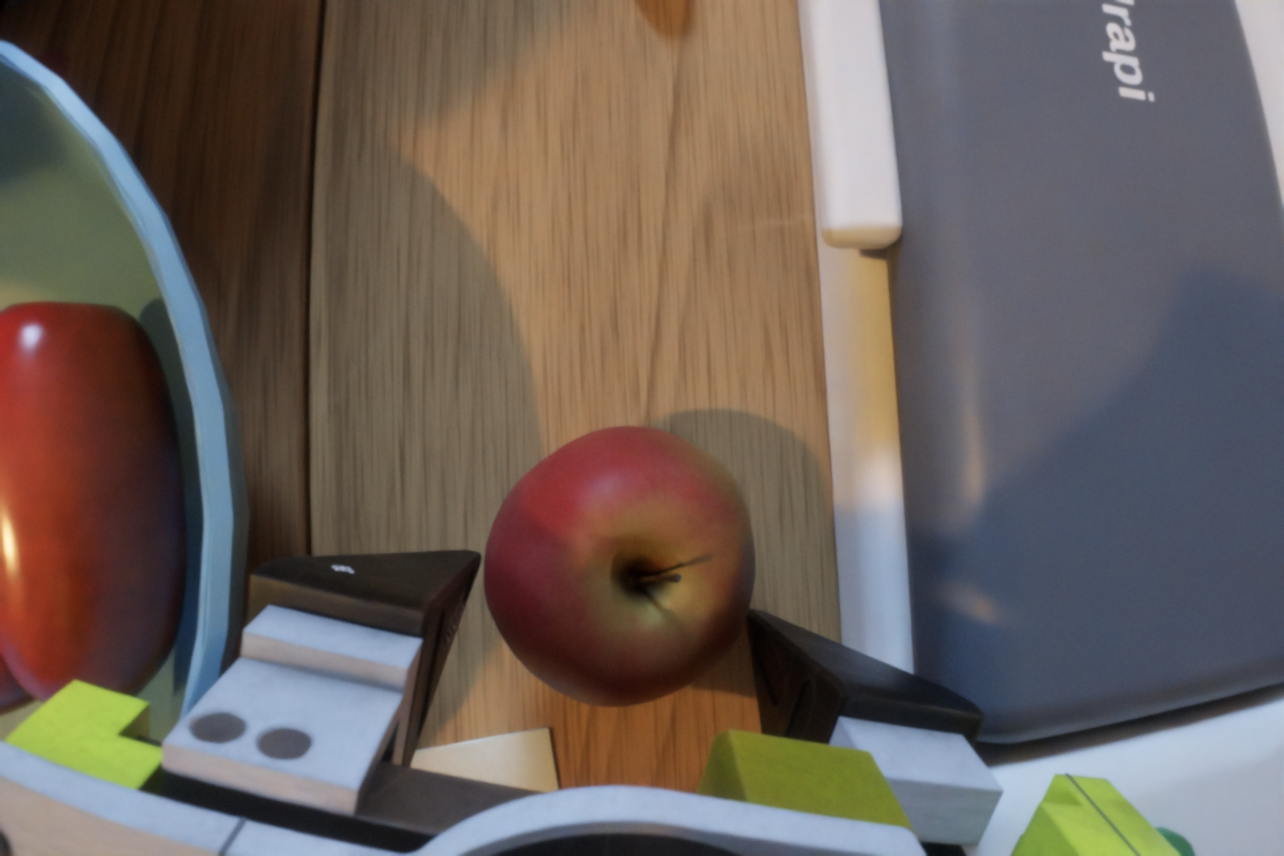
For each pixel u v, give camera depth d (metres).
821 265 0.190
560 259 0.193
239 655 0.170
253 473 0.174
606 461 0.139
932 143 0.133
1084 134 0.135
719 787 0.080
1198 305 0.138
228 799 0.071
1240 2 0.158
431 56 0.190
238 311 0.176
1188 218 0.139
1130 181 0.137
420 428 0.183
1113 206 0.135
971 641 0.126
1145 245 0.136
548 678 0.140
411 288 0.185
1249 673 0.135
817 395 0.203
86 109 0.109
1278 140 0.155
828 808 0.076
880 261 0.171
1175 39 0.143
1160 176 0.138
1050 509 0.127
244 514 0.129
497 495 0.185
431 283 0.186
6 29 0.167
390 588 0.102
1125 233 0.135
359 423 0.180
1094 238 0.134
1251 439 0.138
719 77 0.205
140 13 0.176
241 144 0.179
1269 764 0.133
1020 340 0.129
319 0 0.186
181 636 0.153
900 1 0.138
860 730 0.105
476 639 0.181
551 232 0.193
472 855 0.065
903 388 0.143
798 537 0.199
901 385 0.144
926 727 0.110
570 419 0.190
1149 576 0.130
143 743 0.080
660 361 0.195
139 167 0.174
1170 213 0.138
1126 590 0.129
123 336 0.128
